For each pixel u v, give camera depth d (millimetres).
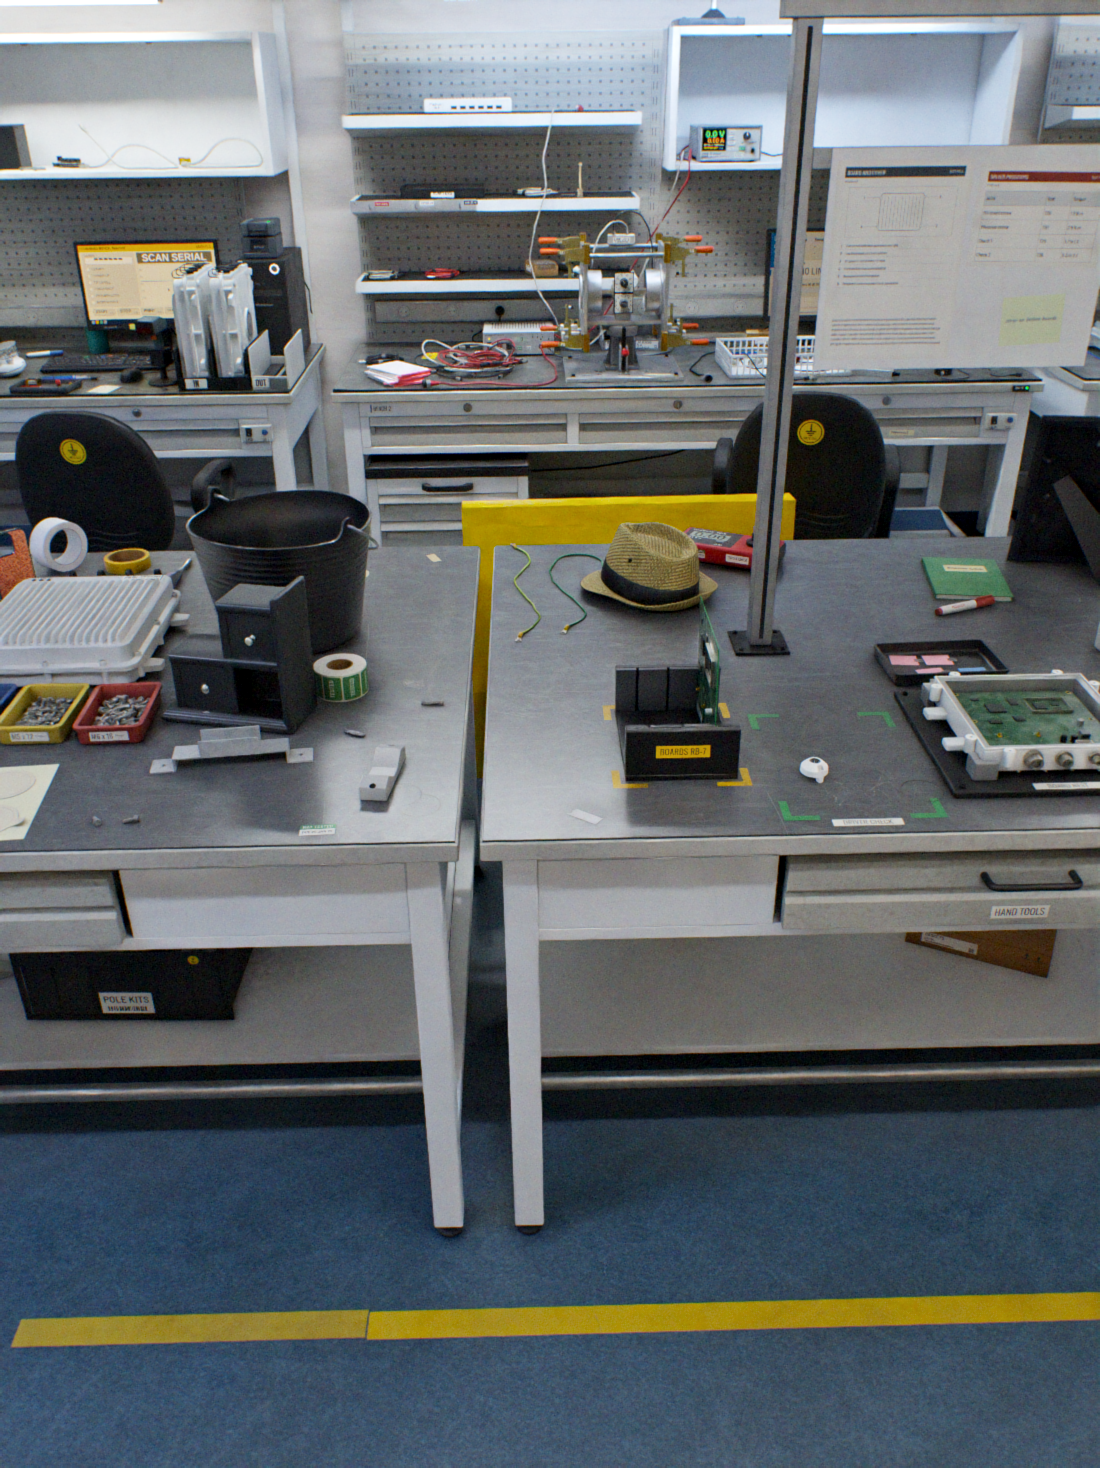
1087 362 4324
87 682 2112
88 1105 2412
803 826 1719
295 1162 2281
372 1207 2189
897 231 1903
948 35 4327
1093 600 2425
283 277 4256
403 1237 2132
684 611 2397
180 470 4969
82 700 2039
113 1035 2313
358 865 1749
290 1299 2027
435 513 4200
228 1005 2320
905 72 4380
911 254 1920
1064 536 2566
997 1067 2251
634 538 2385
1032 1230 2132
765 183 4530
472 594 2485
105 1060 2256
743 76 4374
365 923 1799
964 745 1824
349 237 4642
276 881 1759
